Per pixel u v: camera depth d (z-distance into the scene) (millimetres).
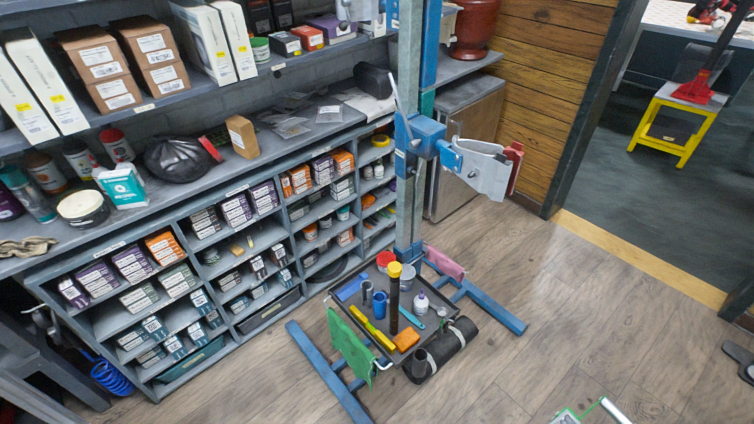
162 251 1239
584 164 2787
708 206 2400
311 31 1273
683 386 1584
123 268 1182
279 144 1398
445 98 1882
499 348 1735
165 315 1507
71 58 873
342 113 1565
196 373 1666
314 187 1570
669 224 2293
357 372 1253
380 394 1600
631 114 3319
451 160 908
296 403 1585
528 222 2349
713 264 2055
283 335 1824
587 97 1818
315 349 1694
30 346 1242
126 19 1044
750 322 1725
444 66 1908
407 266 1266
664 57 3529
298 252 1736
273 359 1734
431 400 1574
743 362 1638
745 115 3231
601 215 2373
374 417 1533
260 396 1612
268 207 1455
